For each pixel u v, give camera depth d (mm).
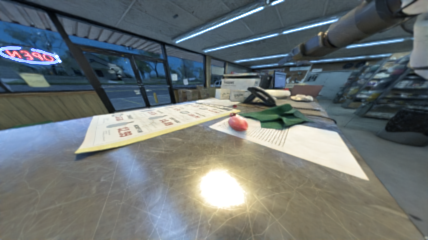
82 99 2310
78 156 184
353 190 129
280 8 1655
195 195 122
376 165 1217
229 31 2390
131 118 366
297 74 6754
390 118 1803
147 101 3424
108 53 2380
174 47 3357
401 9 166
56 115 2136
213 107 544
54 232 91
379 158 1333
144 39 2757
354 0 1486
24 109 1853
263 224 97
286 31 2254
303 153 196
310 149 208
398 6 179
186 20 1989
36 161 172
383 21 194
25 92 1825
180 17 1900
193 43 3134
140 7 1659
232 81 843
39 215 102
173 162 172
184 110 479
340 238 89
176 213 105
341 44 251
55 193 123
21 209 107
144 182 137
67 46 1948
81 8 1688
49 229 93
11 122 1812
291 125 308
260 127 311
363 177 146
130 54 2640
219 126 316
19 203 112
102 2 1559
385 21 194
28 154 189
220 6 1622
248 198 119
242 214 104
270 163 172
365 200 118
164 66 3384
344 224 97
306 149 208
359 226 96
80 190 126
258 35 2506
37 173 149
